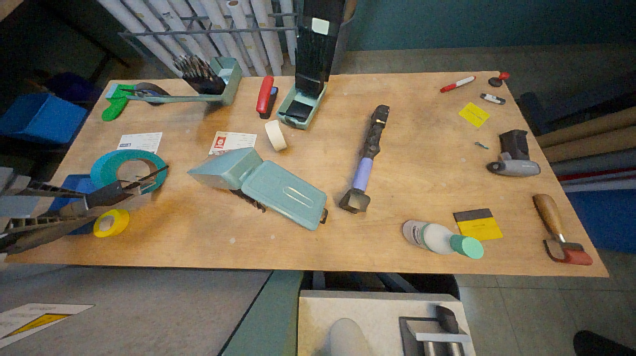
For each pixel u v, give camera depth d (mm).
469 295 994
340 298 296
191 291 308
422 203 367
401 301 291
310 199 308
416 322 267
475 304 978
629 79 891
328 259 335
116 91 510
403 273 889
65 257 356
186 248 353
